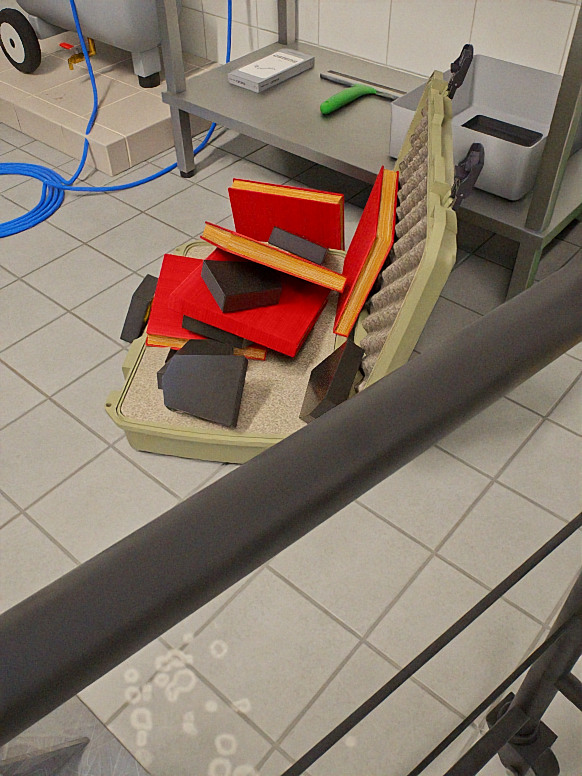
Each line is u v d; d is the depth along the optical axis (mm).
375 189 1123
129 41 1711
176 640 866
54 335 1275
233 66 1630
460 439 1086
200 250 1311
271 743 780
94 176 1684
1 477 1049
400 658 845
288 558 944
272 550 134
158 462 1064
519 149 1125
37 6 1804
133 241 1485
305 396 1017
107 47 2058
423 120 1047
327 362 1011
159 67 1840
